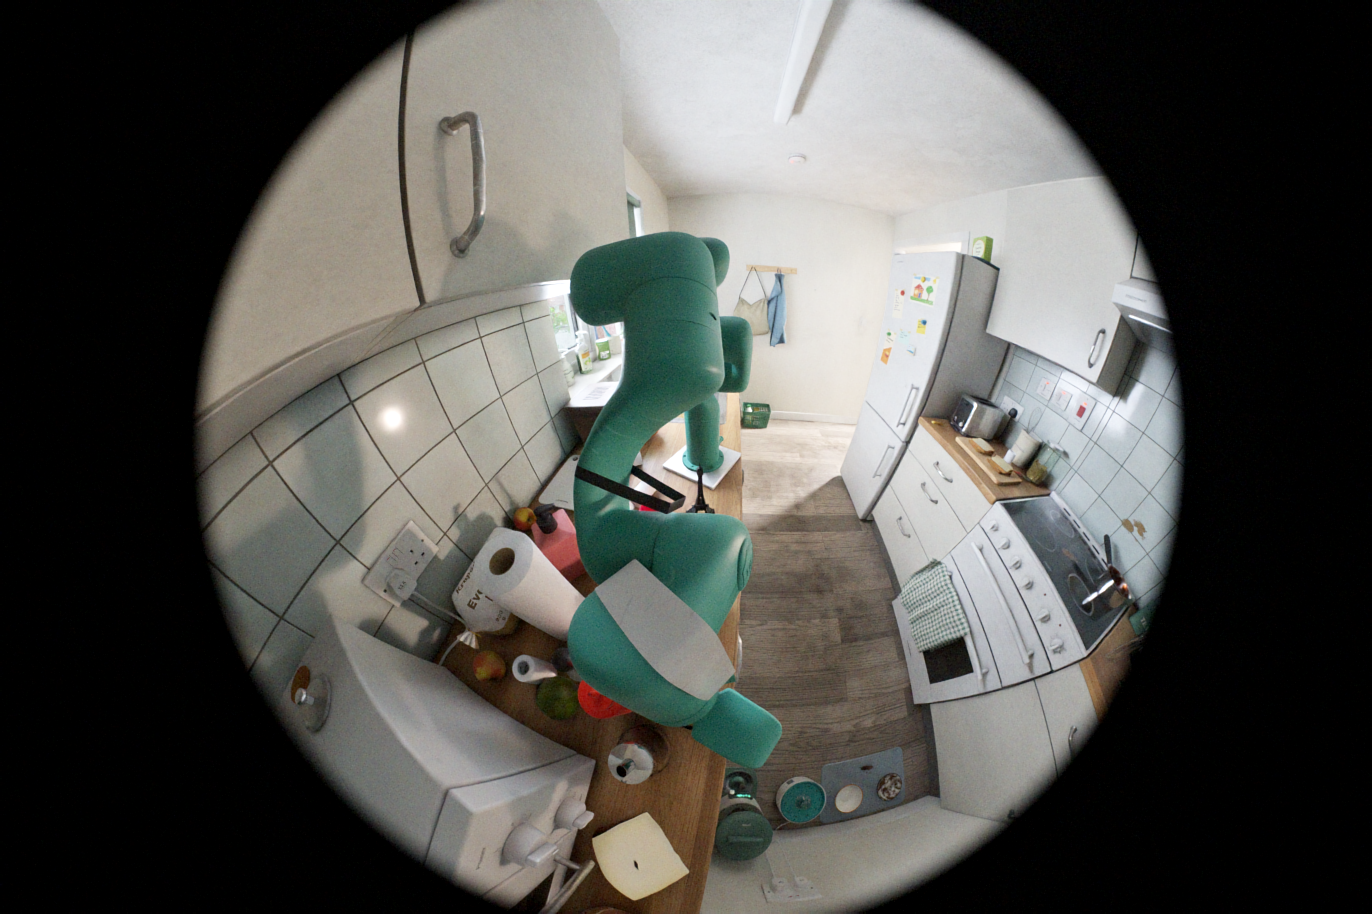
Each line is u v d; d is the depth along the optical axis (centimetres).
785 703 68.8
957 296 58.0
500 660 25.2
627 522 17.8
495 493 48.1
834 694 66.8
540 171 16.0
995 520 43.6
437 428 32.5
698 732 11.8
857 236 144.4
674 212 163.0
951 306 61.2
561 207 21.9
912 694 52.9
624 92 34.6
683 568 13.5
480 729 11.2
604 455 18.7
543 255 22.1
